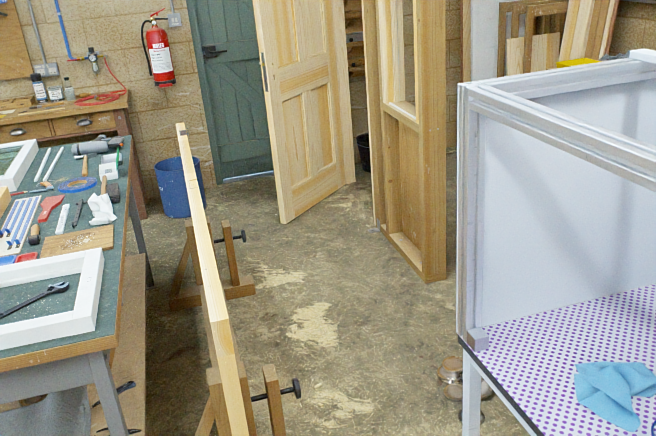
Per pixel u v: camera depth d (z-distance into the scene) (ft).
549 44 14.088
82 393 7.310
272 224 13.446
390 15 10.418
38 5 13.249
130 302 9.484
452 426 7.550
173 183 13.775
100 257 5.952
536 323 4.771
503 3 14.132
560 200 4.529
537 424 3.812
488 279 4.618
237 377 5.119
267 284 11.076
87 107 12.907
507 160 4.264
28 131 12.950
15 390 5.106
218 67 15.035
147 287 11.301
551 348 4.477
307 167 13.756
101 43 13.863
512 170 4.308
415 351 8.961
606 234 4.783
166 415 8.149
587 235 4.732
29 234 6.920
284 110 12.709
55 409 6.986
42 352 4.836
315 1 13.010
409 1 15.370
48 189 8.168
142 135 14.877
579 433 3.717
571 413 3.873
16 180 8.411
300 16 12.571
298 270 11.456
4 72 13.451
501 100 3.490
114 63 14.095
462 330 4.670
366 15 11.089
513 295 4.749
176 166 14.637
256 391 8.441
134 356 8.192
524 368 4.301
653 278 5.116
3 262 6.265
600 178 4.557
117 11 13.702
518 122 3.361
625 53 12.517
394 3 10.319
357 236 12.564
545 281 4.788
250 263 11.871
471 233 4.250
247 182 15.976
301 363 8.922
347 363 8.836
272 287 10.971
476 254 4.340
